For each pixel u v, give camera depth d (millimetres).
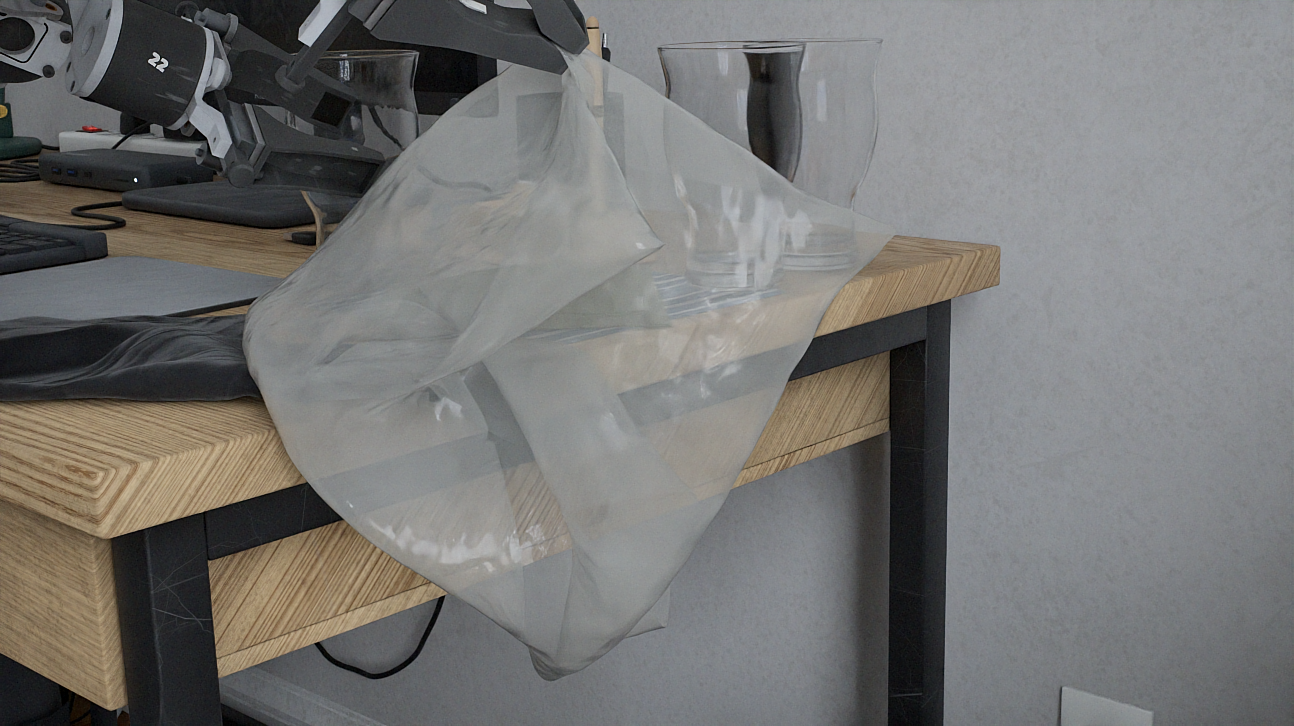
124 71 828
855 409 1131
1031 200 1159
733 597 1424
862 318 1031
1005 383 1201
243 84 931
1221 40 1047
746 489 1391
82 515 672
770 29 1286
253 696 1964
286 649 805
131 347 835
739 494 1397
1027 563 1216
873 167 1244
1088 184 1128
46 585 762
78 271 1108
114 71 826
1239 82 1044
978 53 1166
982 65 1166
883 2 1212
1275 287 1053
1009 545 1224
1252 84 1039
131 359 824
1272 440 1073
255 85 935
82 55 843
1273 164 1039
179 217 1382
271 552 790
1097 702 1191
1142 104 1091
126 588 721
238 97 1443
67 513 681
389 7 701
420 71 1272
